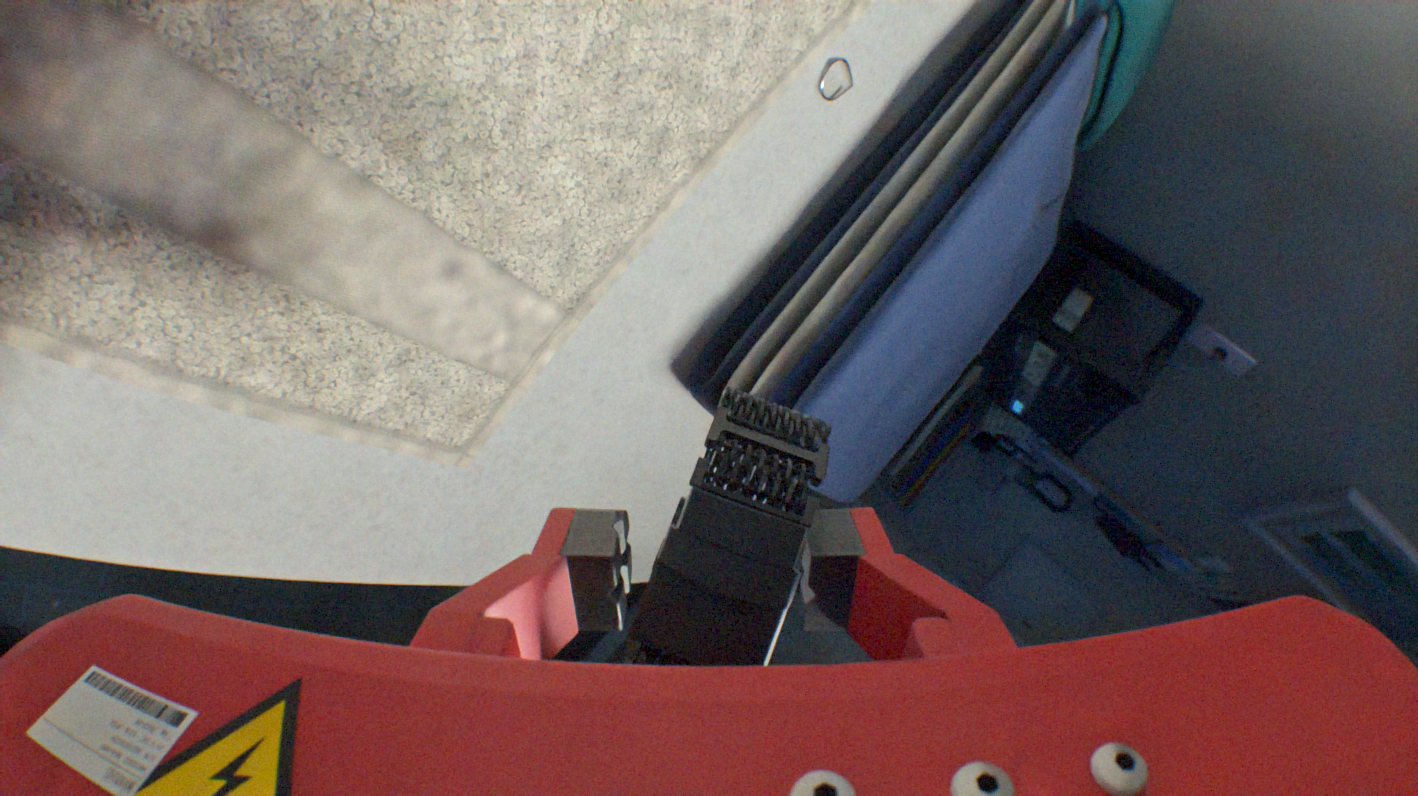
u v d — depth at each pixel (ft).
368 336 0.496
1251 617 0.184
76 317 0.288
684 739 0.164
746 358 0.897
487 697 0.177
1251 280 1.948
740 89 0.623
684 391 0.992
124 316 0.318
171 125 0.278
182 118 0.281
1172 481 4.182
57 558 2.277
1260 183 1.557
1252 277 1.930
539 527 0.938
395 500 0.665
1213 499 3.756
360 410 0.538
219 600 3.430
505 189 0.507
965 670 0.186
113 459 0.371
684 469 1.188
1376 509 2.023
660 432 1.022
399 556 0.731
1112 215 2.446
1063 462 6.256
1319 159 1.255
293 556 0.591
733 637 0.285
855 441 1.274
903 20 0.753
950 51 0.891
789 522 0.302
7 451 0.287
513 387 0.678
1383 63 0.829
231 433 0.454
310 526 0.587
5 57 0.170
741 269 0.881
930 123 0.880
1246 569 4.082
